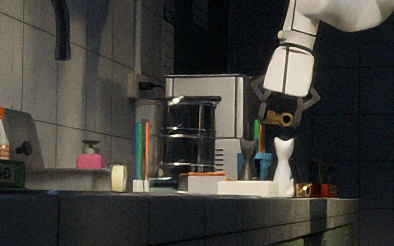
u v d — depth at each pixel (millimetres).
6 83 2054
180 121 1985
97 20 2603
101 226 699
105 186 1959
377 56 4351
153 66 3117
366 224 4326
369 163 4336
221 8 4171
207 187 1896
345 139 4364
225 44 4214
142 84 2872
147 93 2961
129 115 2874
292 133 4416
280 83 2265
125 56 2837
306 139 4401
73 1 2432
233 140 2470
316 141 4391
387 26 4351
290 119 2263
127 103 2855
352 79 4370
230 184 1777
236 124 2470
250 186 1763
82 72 2493
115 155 2749
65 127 2379
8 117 2051
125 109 2837
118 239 736
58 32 1546
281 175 1884
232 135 2471
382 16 2173
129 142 2874
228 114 2476
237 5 4441
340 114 4374
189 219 947
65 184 1891
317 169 2968
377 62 4350
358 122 4355
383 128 4330
